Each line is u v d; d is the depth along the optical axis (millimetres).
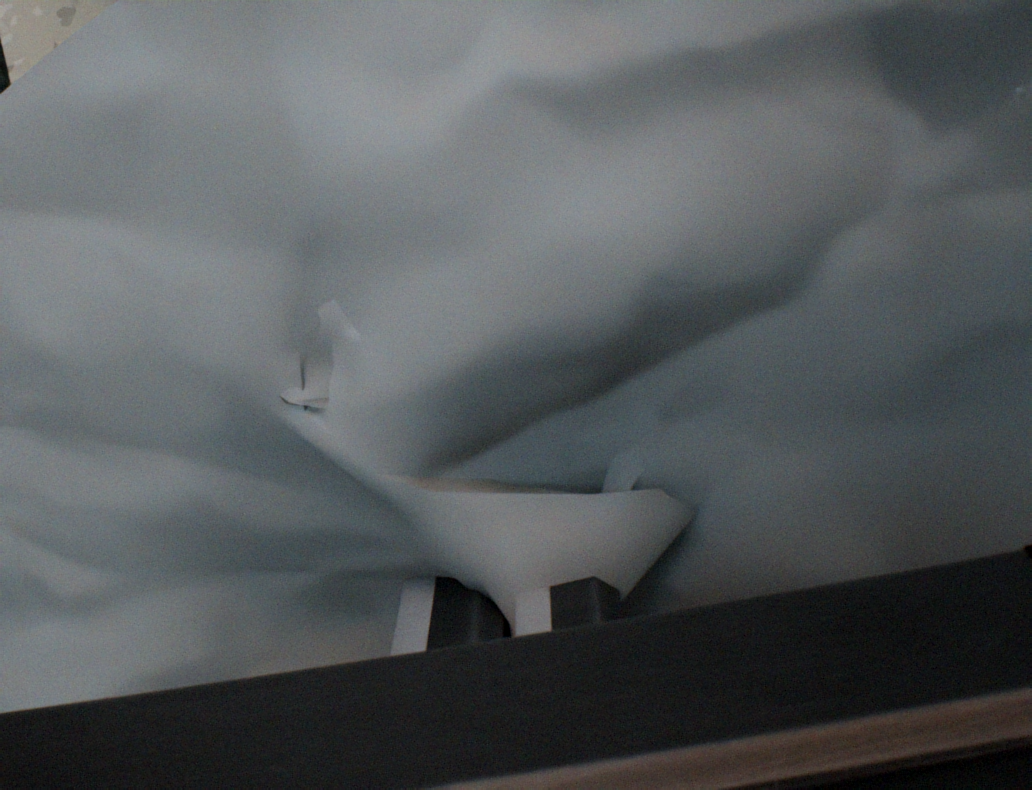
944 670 145
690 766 143
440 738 153
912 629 152
